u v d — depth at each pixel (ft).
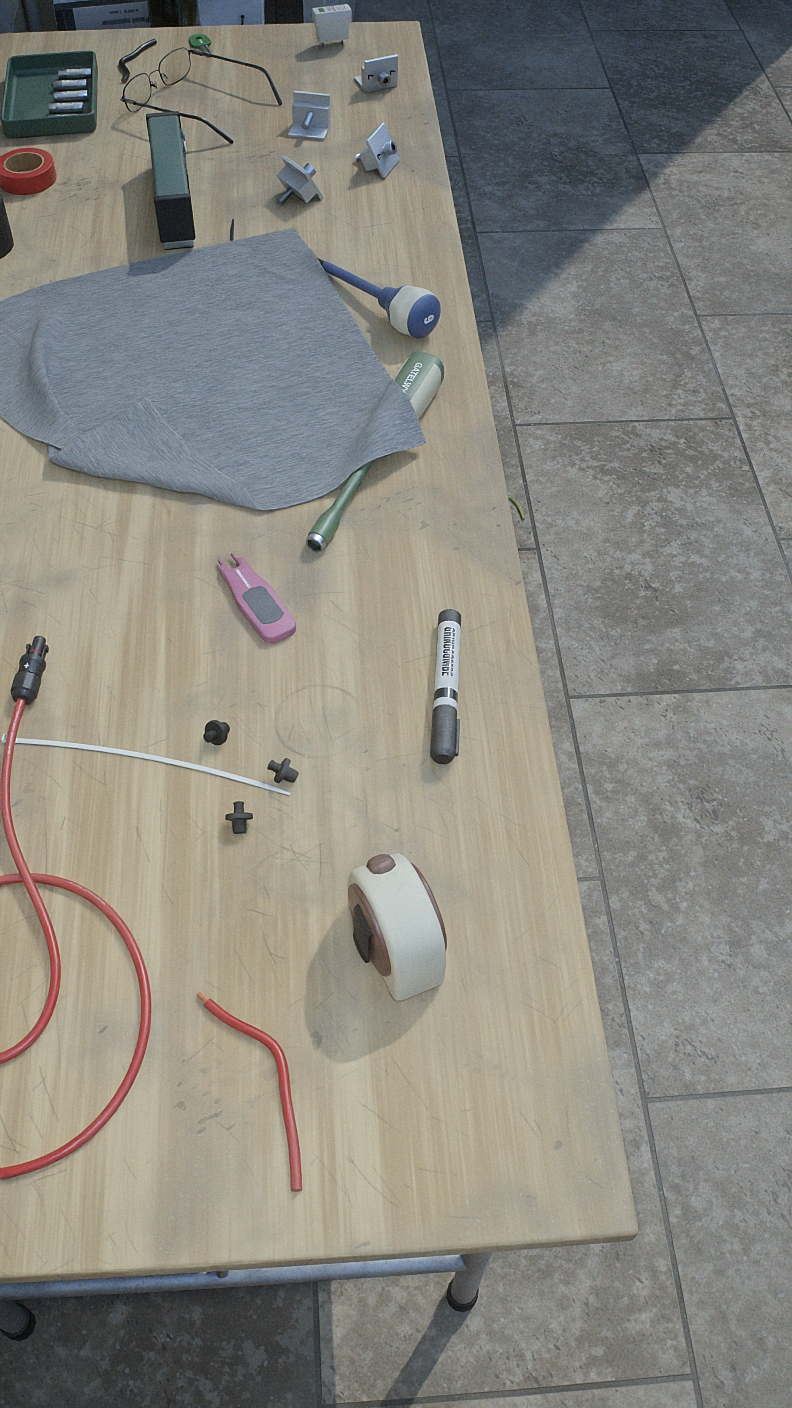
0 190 4.043
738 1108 4.704
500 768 2.696
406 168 4.144
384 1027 2.340
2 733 2.734
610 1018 4.918
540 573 6.347
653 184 8.578
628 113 9.171
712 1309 4.272
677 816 5.486
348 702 2.797
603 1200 2.153
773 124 9.120
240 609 2.948
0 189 4.046
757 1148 4.613
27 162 4.097
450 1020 2.350
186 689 2.813
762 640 6.101
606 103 9.256
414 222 3.949
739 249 8.119
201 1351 4.174
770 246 8.148
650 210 8.378
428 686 2.827
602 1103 2.257
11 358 3.506
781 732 5.768
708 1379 4.137
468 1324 4.238
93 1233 2.108
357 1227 2.121
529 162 8.724
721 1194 4.510
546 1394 4.107
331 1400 4.089
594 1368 4.157
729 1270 4.351
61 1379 4.112
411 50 4.656
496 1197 2.155
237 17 6.550
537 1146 2.209
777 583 6.330
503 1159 2.194
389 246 3.866
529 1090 2.270
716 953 5.092
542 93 9.331
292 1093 2.262
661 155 8.815
